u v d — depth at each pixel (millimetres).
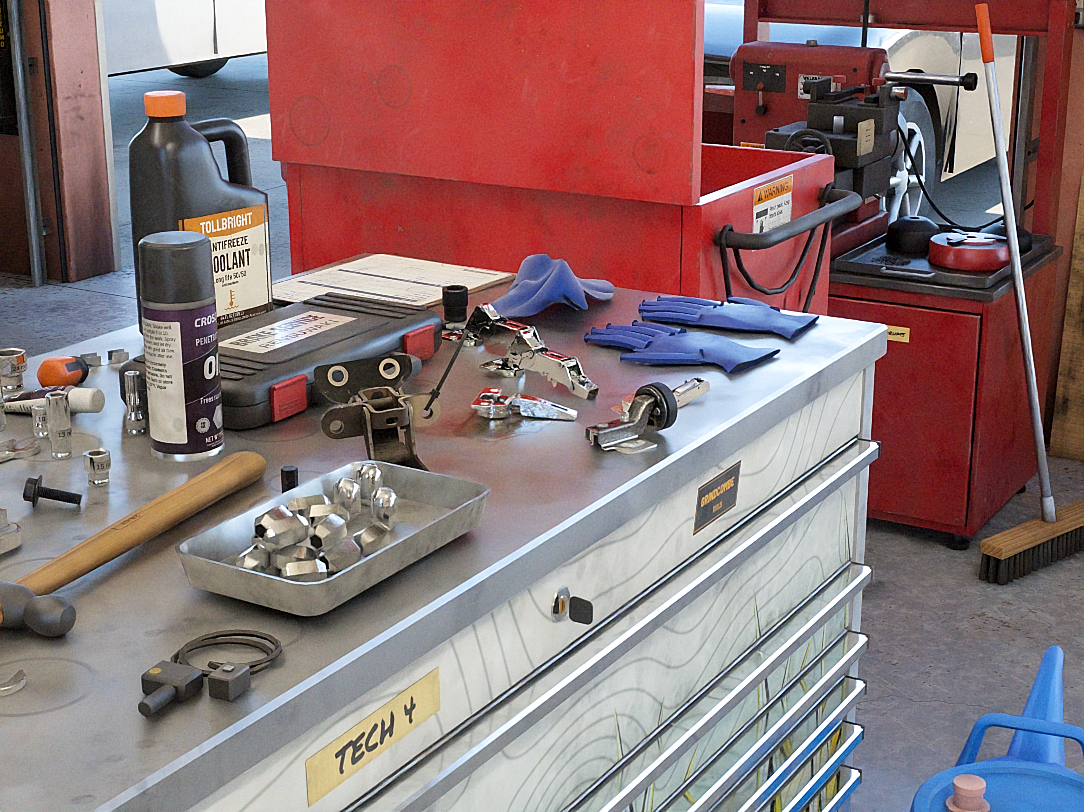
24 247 7068
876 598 4046
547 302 2048
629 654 1622
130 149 1906
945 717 3495
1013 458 4480
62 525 1449
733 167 3135
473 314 1949
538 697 1437
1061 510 4308
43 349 6060
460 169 2782
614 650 1533
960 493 4234
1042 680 2916
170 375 1573
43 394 1712
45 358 1920
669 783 1744
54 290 6862
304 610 1256
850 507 2072
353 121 2866
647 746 1677
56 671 1193
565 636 1509
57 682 1177
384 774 1298
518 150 2717
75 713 1135
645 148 2603
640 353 1892
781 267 2914
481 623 1385
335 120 2884
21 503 1497
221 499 1505
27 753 1085
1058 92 4509
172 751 1087
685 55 2531
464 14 2705
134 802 1045
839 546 2060
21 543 1412
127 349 1954
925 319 4167
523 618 1441
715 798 1782
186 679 1148
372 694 1268
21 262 7099
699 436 1662
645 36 2556
